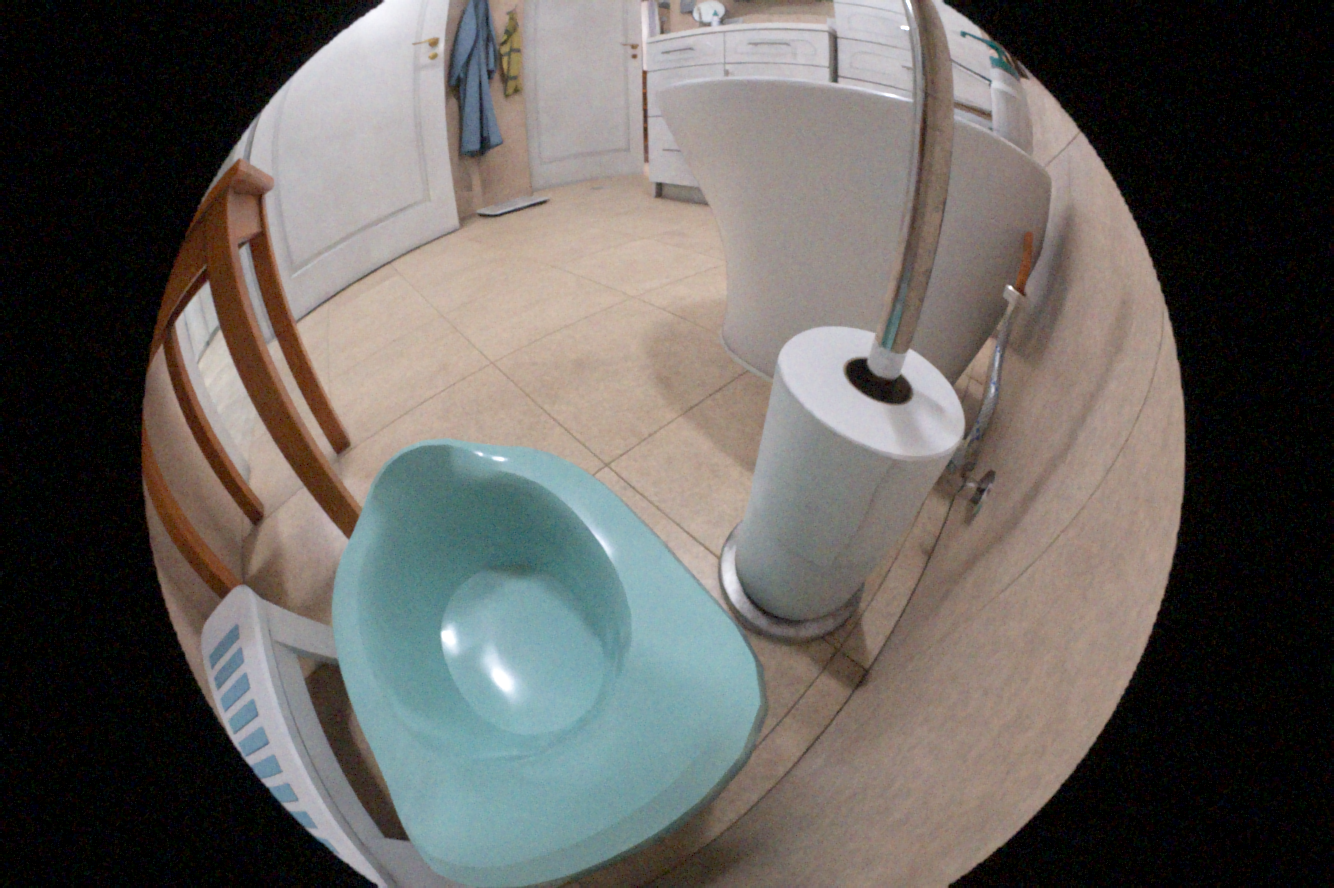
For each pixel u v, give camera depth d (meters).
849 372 0.208
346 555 0.202
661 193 1.518
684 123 0.350
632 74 1.642
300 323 0.915
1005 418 0.288
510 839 0.068
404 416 0.505
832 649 0.285
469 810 0.083
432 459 0.247
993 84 0.096
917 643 0.199
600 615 0.252
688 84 0.294
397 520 0.234
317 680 0.223
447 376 0.570
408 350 0.644
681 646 0.152
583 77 1.522
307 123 0.471
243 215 0.125
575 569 0.268
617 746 0.112
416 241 1.251
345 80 0.463
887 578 0.327
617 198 1.540
